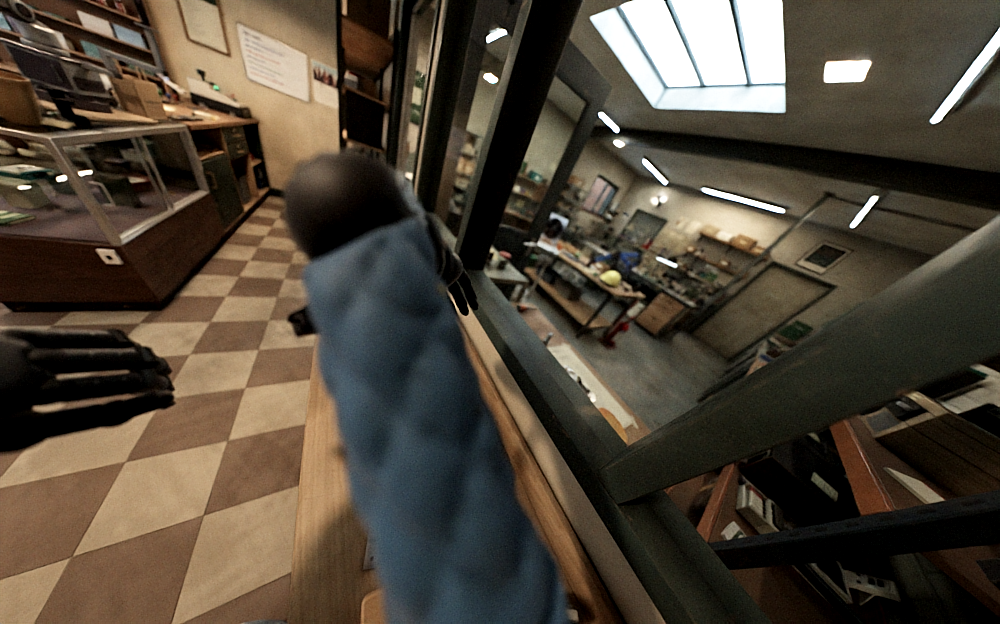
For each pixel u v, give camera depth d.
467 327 0.664
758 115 2.023
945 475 0.508
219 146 1.910
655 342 3.852
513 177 0.592
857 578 0.581
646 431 0.770
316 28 2.323
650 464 0.249
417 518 0.066
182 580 0.636
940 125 1.307
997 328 0.100
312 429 0.387
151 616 0.571
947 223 2.073
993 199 1.417
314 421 0.398
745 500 0.689
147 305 1.215
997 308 0.100
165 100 1.797
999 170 1.359
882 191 2.088
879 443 0.587
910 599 0.579
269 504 0.838
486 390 0.547
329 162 0.089
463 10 0.731
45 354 0.128
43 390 0.122
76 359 0.140
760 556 0.443
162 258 1.248
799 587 0.545
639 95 2.595
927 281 0.119
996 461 0.457
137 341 1.094
